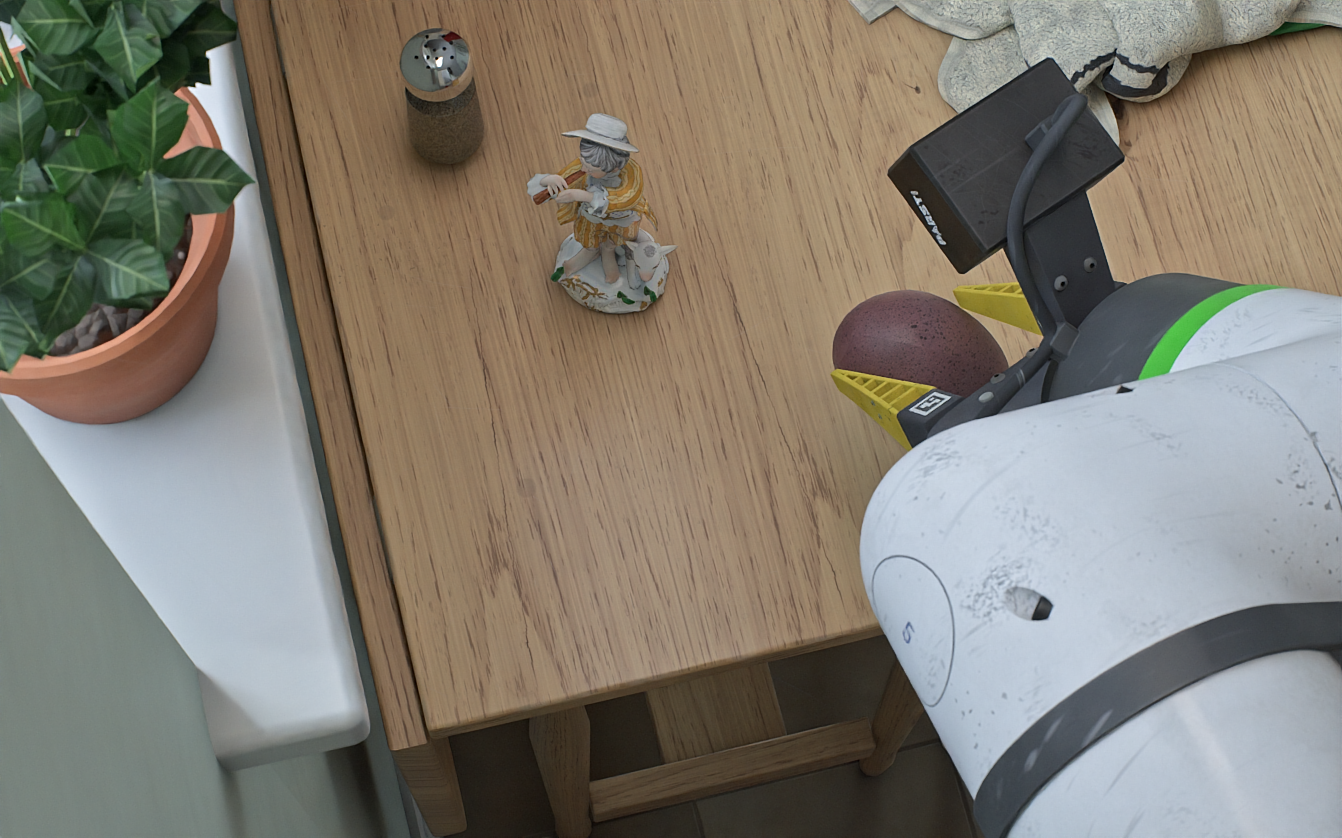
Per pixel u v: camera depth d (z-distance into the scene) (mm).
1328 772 569
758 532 1080
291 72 1156
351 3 1170
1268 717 574
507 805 1776
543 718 1323
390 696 1073
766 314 1117
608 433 1095
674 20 1170
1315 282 1130
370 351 1107
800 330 1115
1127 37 1110
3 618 413
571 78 1158
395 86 1155
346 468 1109
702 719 1678
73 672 472
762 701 1684
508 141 1145
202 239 628
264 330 711
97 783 468
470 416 1097
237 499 693
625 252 1087
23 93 551
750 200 1137
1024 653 600
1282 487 624
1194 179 1147
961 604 616
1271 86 1166
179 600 682
